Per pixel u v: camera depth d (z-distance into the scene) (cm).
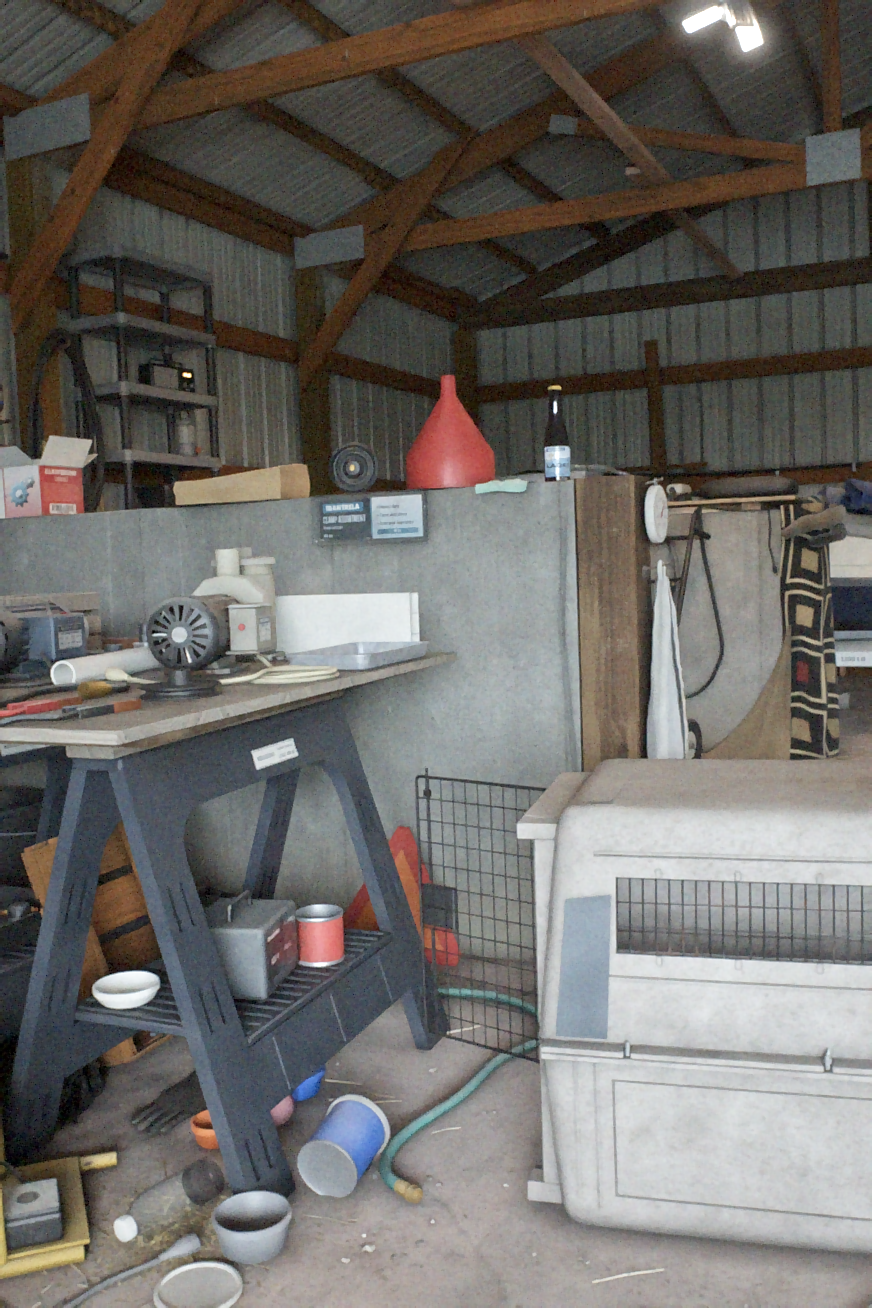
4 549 343.5
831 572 575.5
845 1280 153.0
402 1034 241.2
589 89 502.1
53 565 335.7
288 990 203.4
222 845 318.5
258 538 304.2
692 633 556.0
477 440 283.0
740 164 862.5
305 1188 182.3
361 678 203.4
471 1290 154.8
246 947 195.6
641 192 637.4
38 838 271.2
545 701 273.7
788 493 532.3
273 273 722.3
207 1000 177.4
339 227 720.1
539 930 168.8
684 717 272.5
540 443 951.2
